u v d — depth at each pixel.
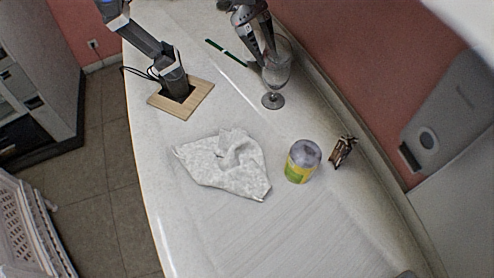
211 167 0.641
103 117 1.841
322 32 0.689
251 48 0.591
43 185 1.496
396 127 0.532
